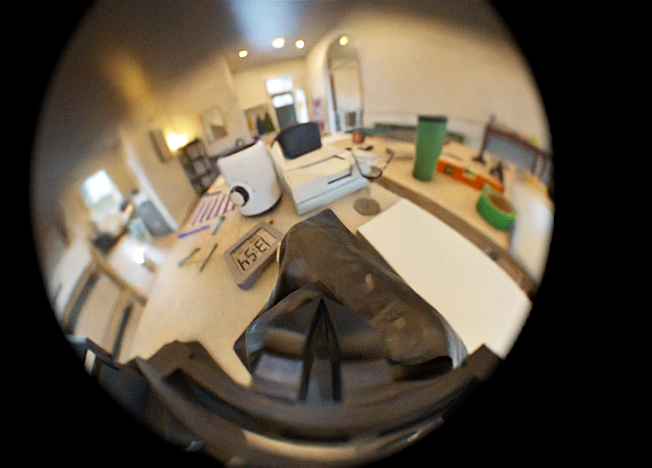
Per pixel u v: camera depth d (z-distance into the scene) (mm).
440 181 241
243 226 344
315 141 481
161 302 166
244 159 283
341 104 4800
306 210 327
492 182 111
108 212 2099
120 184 2815
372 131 879
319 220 224
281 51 2983
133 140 1142
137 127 1219
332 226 208
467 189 177
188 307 164
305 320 55
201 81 2052
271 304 125
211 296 184
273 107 4189
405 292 99
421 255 137
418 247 148
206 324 141
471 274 71
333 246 162
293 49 3003
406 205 226
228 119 2586
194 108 2239
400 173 330
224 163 282
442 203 189
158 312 145
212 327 137
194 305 168
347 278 130
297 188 275
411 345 52
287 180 310
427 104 1149
